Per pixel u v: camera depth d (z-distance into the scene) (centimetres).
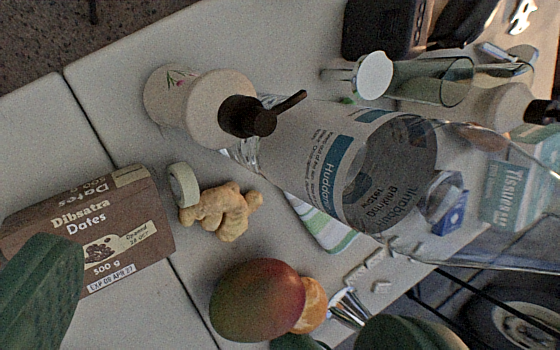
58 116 31.3
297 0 36.8
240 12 34.8
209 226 38.5
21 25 91.4
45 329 6.1
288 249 49.3
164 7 104.0
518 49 50.0
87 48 99.4
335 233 49.4
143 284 41.3
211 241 43.3
